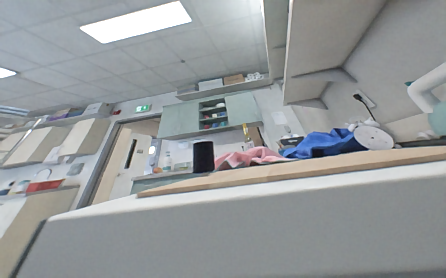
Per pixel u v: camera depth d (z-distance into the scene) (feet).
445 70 0.868
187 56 7.536
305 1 1.383
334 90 3.108
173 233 0.259
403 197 0.231
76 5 4.726
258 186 0.333
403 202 0.227
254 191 0.287
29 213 5.674
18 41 5.597
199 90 8.912
